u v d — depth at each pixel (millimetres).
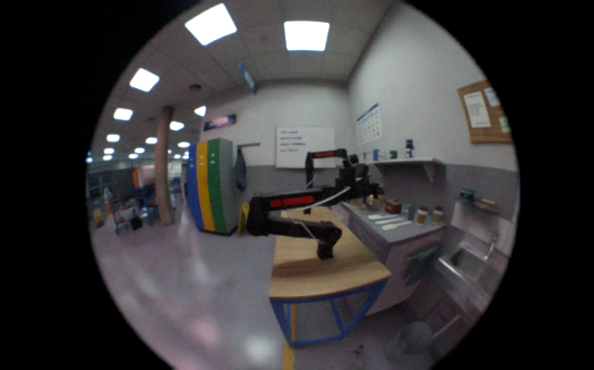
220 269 1165
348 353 310
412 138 723
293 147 2118
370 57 823
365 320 583
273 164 2180
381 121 1130
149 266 590
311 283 310
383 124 1105
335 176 2231
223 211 1871
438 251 443
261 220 322
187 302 523
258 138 2084
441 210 405
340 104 1967
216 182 1722
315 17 384
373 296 314
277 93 1911
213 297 734
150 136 2065
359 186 414
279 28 571
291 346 396
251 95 1898
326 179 2239
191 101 1710
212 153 1670
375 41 539
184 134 3518
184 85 1059
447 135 362
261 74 1609
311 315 726
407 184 861
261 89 1878
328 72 1613
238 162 2009
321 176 2229
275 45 909
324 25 515
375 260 380
